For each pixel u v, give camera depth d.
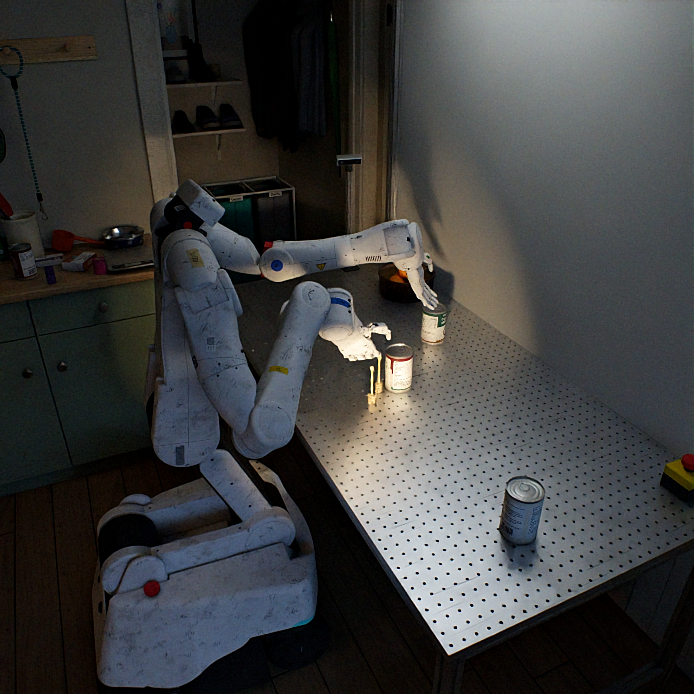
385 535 1.212
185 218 1.252
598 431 1.498
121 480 2.467
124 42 2.170
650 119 1.295
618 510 1.265
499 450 1.438
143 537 1.607
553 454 1.424
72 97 2.178
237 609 1.550
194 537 1.622
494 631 1.022
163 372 1.364
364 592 1.999
